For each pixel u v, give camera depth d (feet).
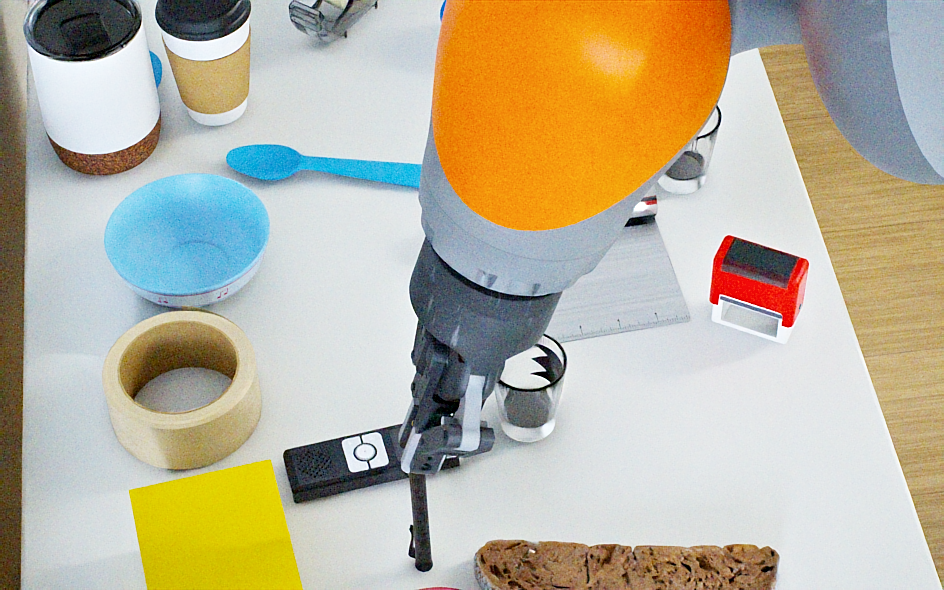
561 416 4.293
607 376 4.363
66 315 4.493
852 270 7.824
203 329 4.289
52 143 4.754
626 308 4.484
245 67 4.778
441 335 3.385
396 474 4.164
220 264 4.571
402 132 4.862
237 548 3.865
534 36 2.836
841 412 4.292
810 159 8.222
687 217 4.669
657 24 2.812
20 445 4.819
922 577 4.019
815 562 4.045
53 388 4.358
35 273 4.577
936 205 8.046
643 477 4.186
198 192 4.614
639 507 4.137
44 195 4.737
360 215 4.684
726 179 4.747
